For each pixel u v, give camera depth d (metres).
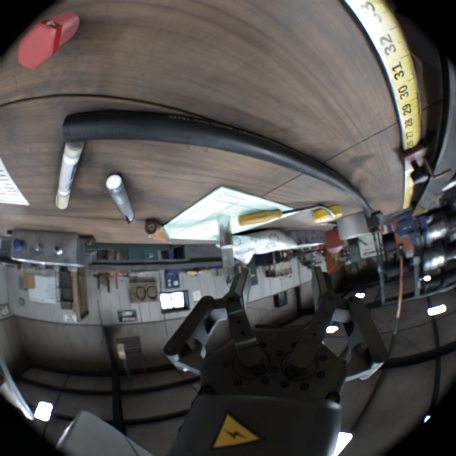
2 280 1.670
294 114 0.108
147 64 0.060
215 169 0.178
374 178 0.217
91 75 0.052
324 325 0.080
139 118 0.085
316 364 0.064
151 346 4.530
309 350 0.067
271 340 0.087
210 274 6.153
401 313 3.413
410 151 0.114
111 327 4.073
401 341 2.119
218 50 0.059
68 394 1.495
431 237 1.236
